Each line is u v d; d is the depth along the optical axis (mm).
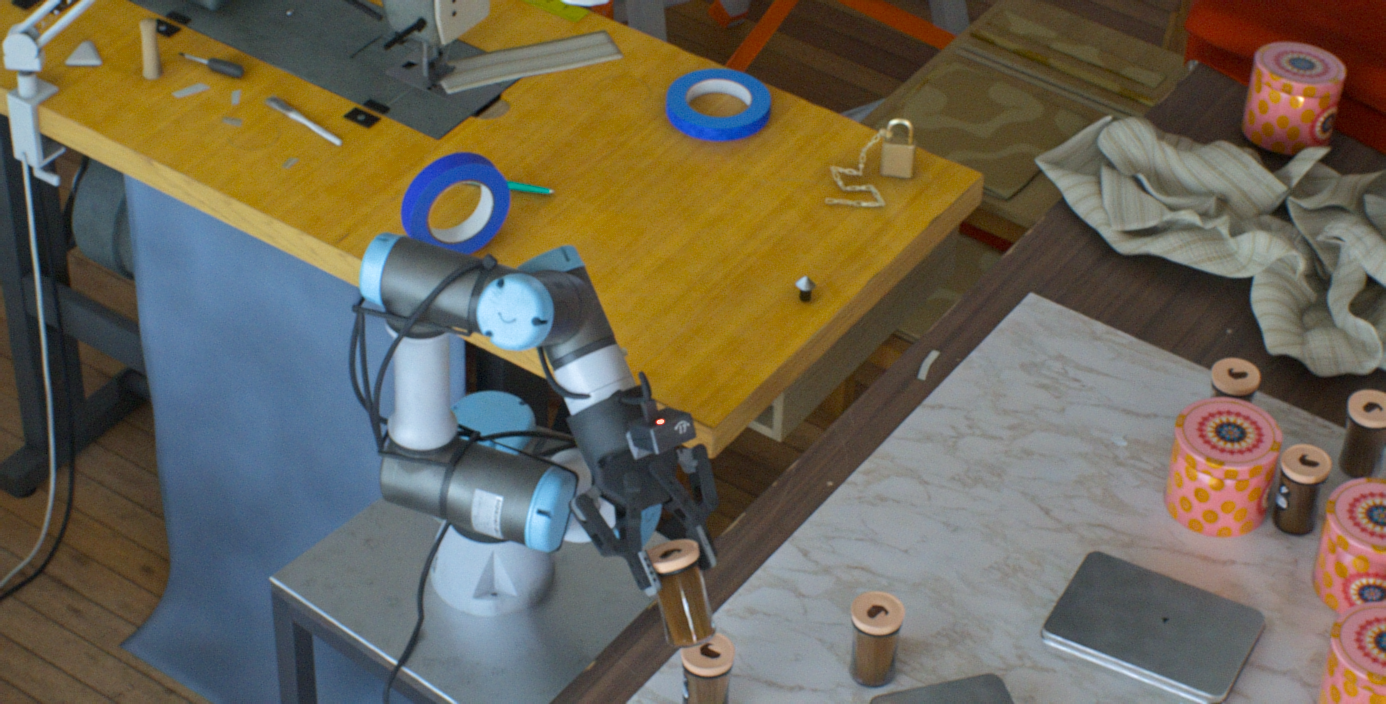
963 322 3251
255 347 3516
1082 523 3000
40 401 4013
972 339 3229
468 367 4033
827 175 3415
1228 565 2957
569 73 3564
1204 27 3669
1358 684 2717
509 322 2474
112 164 3455
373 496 3526
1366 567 2856
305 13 3649
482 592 2956
